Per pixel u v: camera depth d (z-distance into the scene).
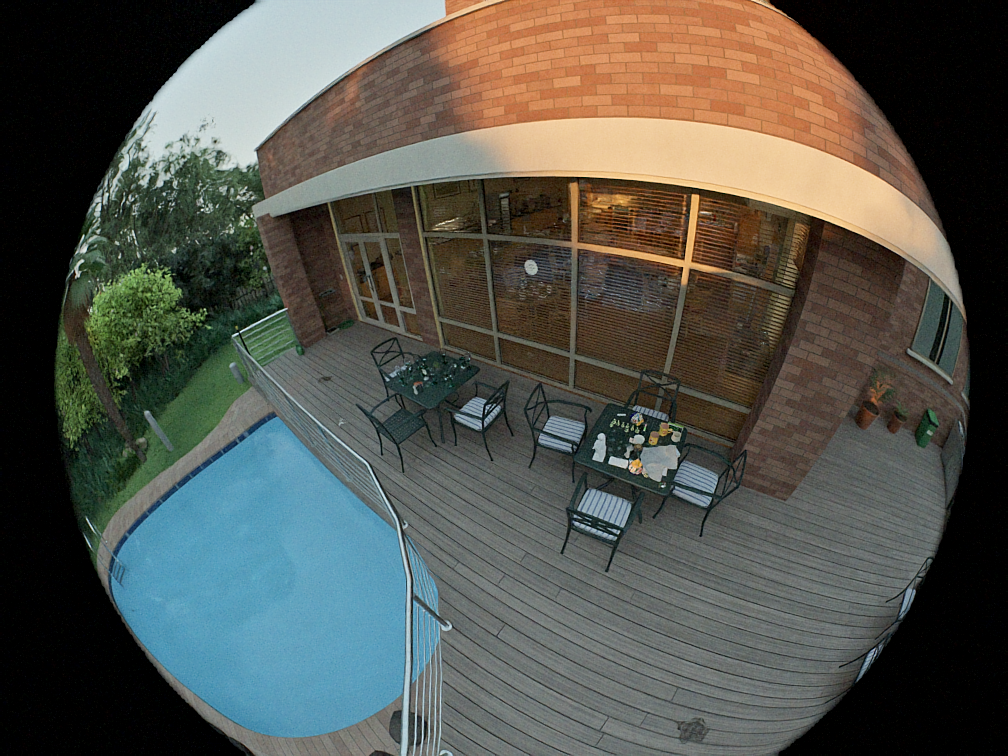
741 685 1.528
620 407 3.376
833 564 2.089
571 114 1.968
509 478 3.640
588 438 3.072
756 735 1.004
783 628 1.807
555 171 2.014
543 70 1.831
